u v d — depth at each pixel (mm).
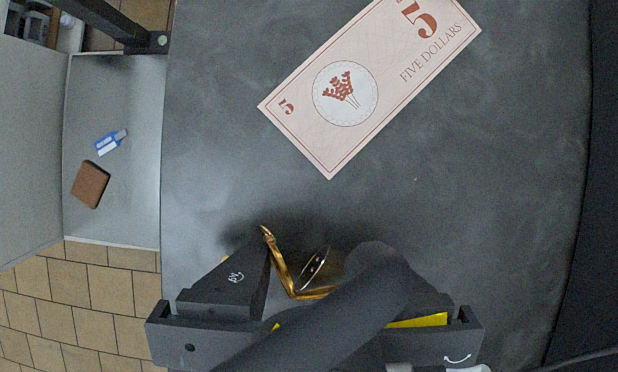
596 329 223
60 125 1054
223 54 238
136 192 984
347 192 255
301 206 254
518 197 264
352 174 253
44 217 991
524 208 265
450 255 266
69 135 949
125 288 1342
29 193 904
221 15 234
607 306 216
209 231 252
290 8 236
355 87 245
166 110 240
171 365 157
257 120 245
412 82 247
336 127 248
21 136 844
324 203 255
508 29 246
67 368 1375
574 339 246
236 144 246
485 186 261
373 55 243
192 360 155
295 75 242
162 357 156
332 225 257
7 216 798
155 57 940
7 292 1312
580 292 251
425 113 251
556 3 245
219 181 248
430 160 255
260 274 200
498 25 246
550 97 255
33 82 868
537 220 267
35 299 1324
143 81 946
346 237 259
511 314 277
